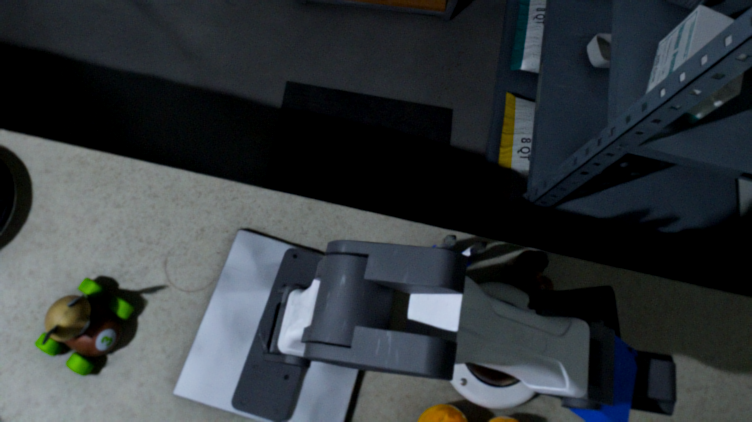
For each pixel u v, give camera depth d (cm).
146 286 89.8
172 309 89.1
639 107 97.9
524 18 204.5
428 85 209.9
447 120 205.3
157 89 194.5
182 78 197.2
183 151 188.1
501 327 55.2
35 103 186.8
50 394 82.7
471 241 99.9
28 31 195.4
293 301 73.1
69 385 83.5
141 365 85.7
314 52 208.1
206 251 92.9
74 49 195.4
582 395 61.2
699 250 157.8
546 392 62.5
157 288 89.9
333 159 193.8
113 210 93.2
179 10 206.5
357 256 55.1
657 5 117.3
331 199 188.8
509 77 201.2
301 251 92.8
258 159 190.7
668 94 89.9
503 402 89.4
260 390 84.7
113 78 193.7
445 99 208.8
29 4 199.0
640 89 109.3
